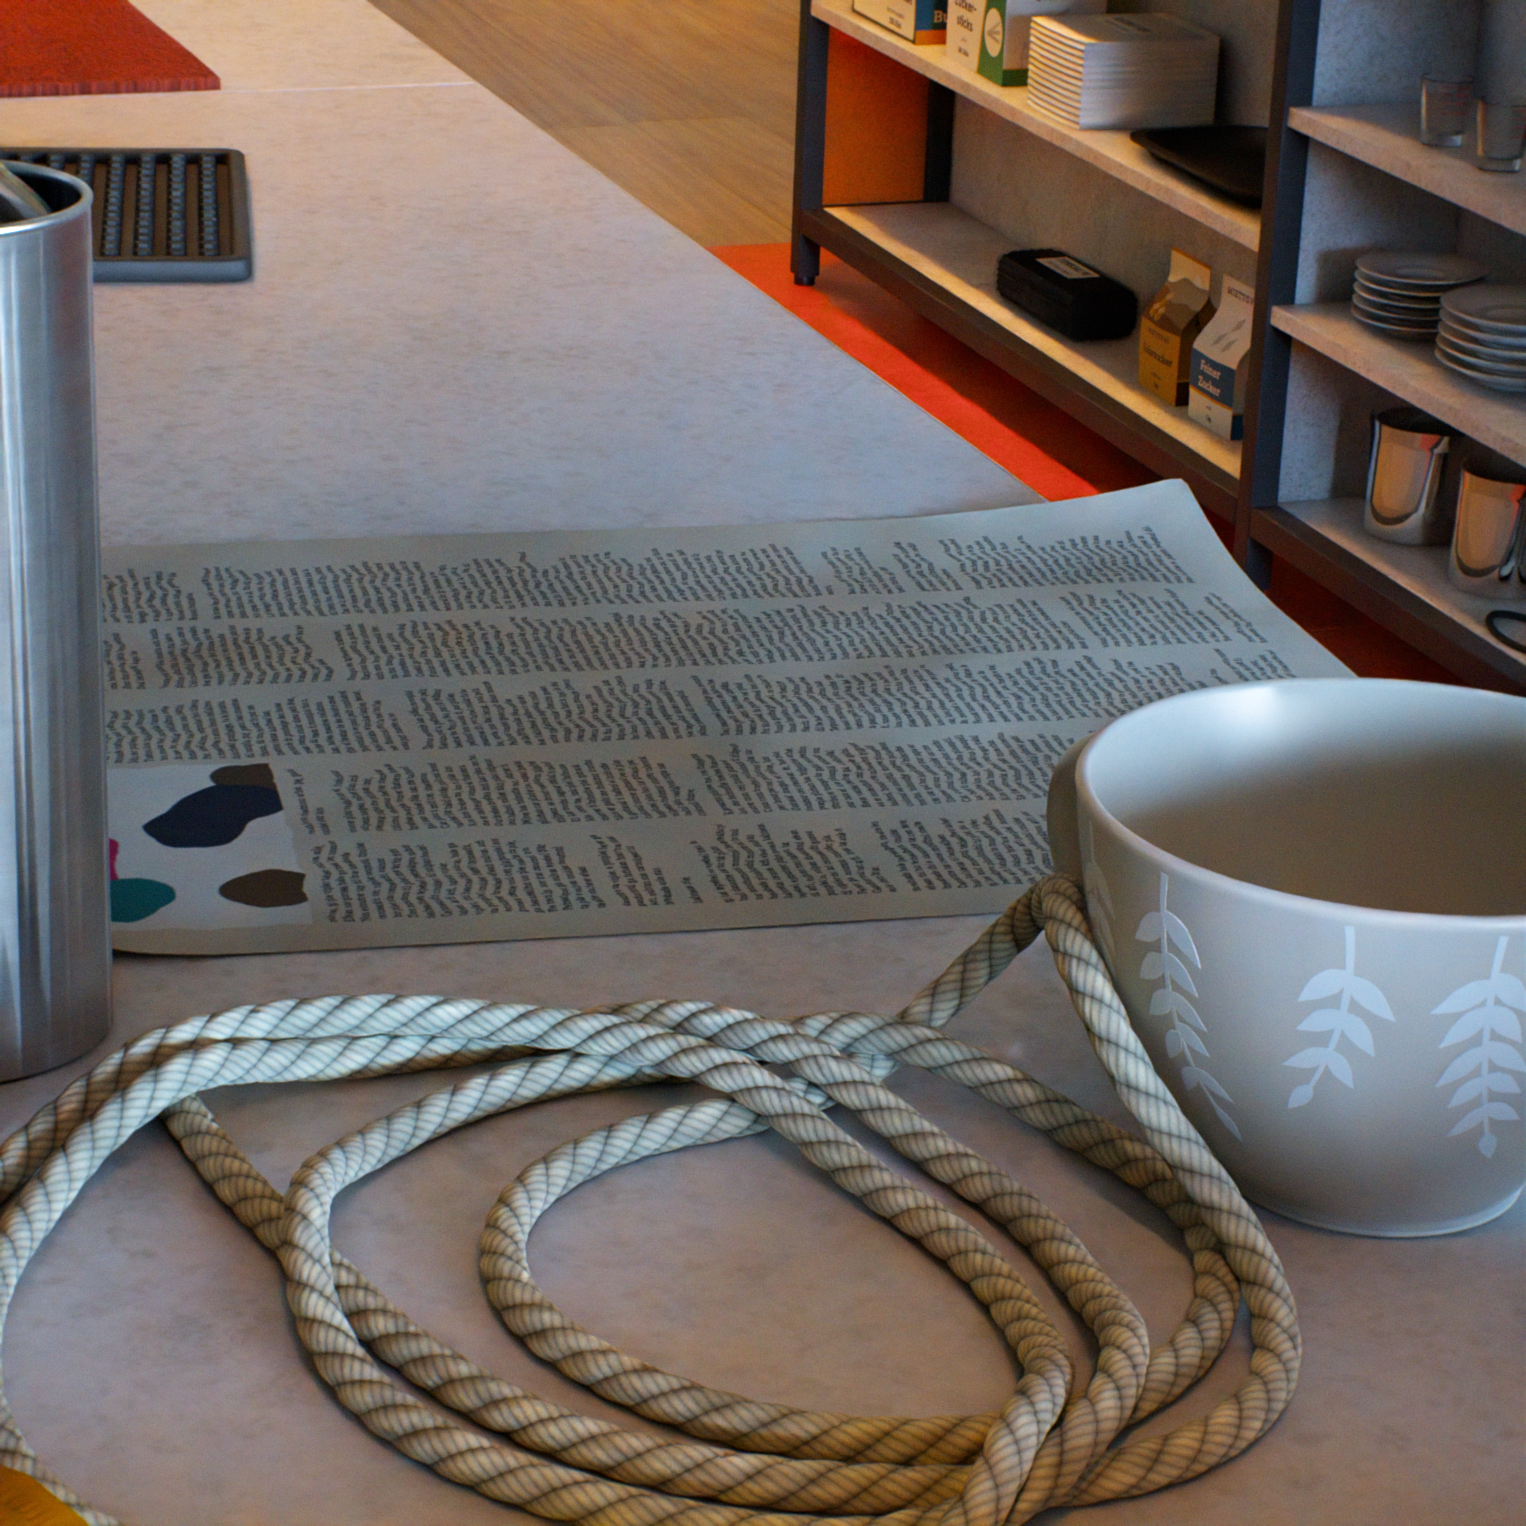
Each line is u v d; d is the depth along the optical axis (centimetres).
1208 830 75.6
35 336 70.1
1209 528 108.8
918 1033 74.7
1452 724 75.8
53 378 70.7
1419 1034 66.3
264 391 119.4
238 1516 61.0
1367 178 372.7
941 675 97.6
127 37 167.0
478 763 91.0
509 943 81.6
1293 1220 71.4
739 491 111.5
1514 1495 62.9
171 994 78.7
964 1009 79.4
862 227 482.4
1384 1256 70.2
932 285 456.8
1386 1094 67.2
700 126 580.6
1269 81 412.2
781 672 97.4
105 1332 66.1
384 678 96.1
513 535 106.9
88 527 72.7
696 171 552.8
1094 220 456.4
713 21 657.9
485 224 140.2
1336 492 383.9
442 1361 64.0
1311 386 378.7
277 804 88.2
